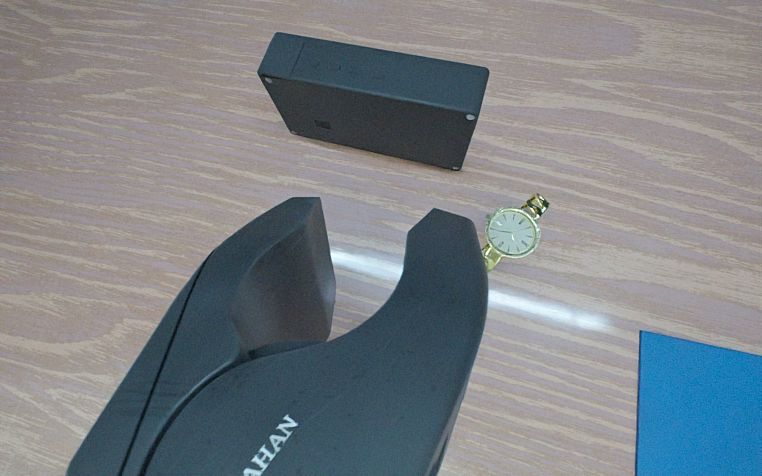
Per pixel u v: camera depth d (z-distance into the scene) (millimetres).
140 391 72
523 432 237
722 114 286
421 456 61
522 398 242
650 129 289
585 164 286
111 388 271
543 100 305
